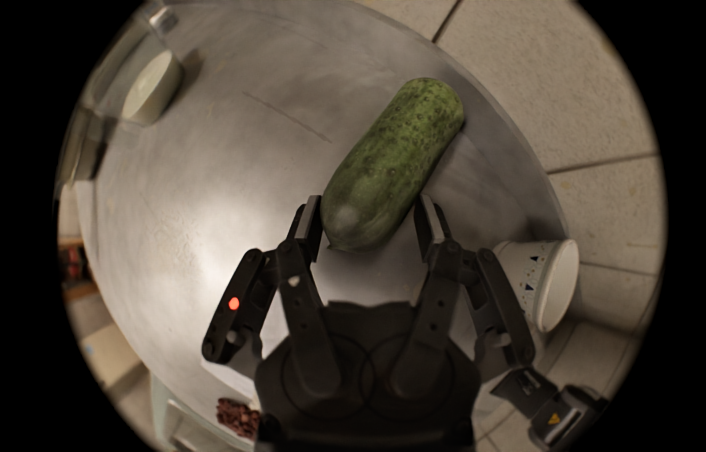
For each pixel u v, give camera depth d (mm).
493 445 105
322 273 139
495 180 157
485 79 96
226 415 110
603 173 52
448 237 90
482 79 98
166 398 101
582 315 146
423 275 149
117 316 92
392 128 95
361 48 133
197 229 124
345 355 51
